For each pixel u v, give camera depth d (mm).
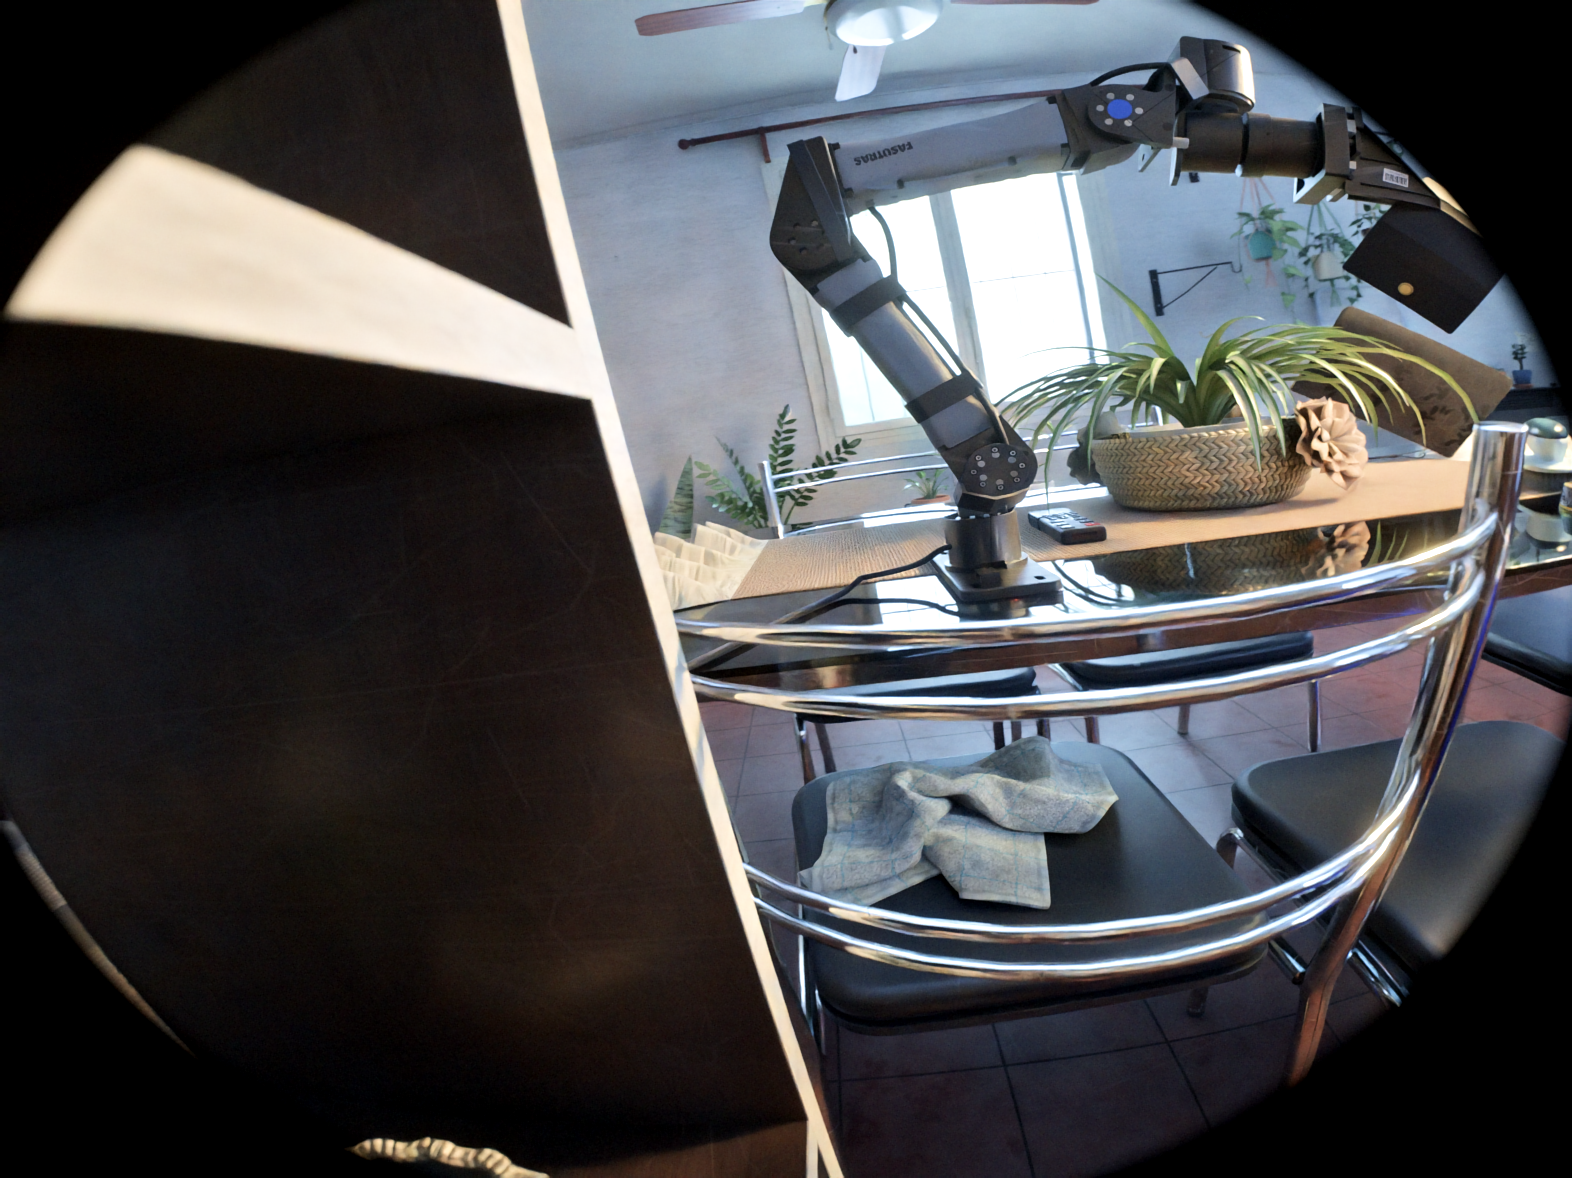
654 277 2675
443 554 231
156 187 62
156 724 259
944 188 538
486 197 200
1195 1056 713
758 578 760
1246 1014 756
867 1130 703
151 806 271
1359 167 433
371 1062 309
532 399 193
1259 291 2552
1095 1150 610
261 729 255
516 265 205
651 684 240
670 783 251
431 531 230
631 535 226
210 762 262
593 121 2360
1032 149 487
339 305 95
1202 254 2530
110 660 252
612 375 2787
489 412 207
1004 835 636
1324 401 698
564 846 261
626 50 1910
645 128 2489
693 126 2508
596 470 221
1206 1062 698
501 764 252
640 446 2859
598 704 243
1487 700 1356
